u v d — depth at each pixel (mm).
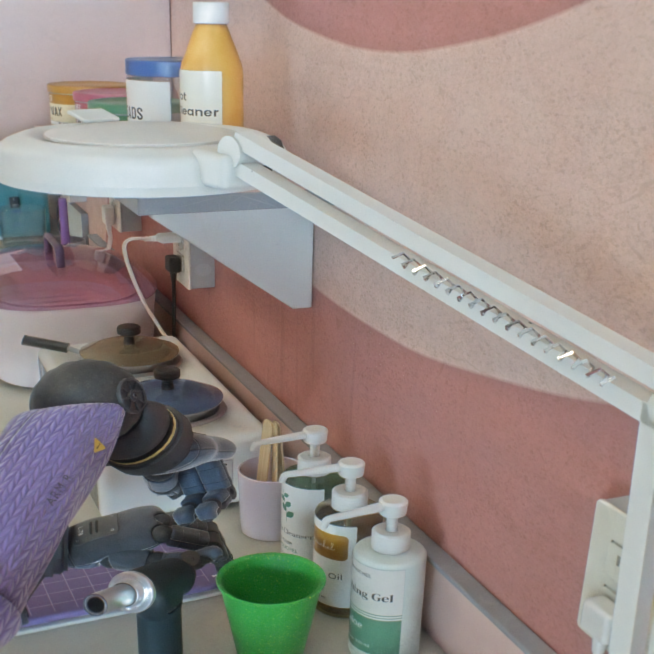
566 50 672
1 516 591
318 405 1157
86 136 756
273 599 910
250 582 900
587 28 650
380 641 883
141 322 1504
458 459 883
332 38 987
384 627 876
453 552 915
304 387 1188
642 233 632
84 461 650
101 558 902
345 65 970
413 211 891
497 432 819
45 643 920
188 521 830
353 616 892
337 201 632
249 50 1192
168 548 1059
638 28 609
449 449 895
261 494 1073
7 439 647
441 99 822
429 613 933
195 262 1422
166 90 1004
